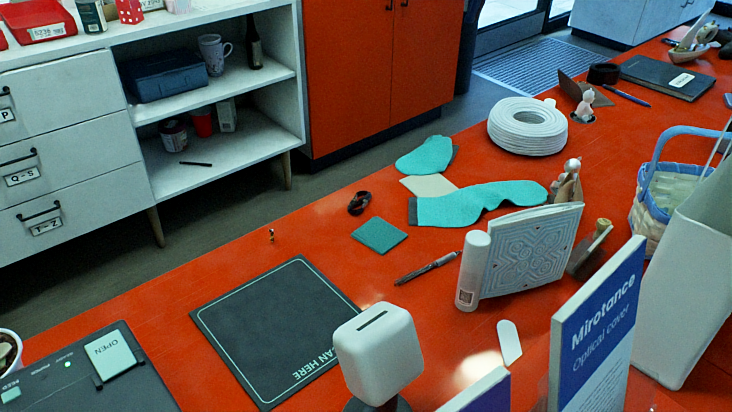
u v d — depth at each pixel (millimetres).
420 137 2918
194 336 755
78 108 1643
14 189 1634
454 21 2685
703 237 581
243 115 2515
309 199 2470
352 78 2414
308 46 2169
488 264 769
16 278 2054
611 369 361
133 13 1681
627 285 334
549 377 306
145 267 2111
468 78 3284
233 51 2304
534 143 1109
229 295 812
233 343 743
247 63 2209
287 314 785
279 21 2095
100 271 2090
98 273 2081
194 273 851
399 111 2742
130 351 564
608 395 373
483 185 1042
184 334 758
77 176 1743
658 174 912
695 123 1258
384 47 2452
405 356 553
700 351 644
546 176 1078
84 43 1582
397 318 548
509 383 258
